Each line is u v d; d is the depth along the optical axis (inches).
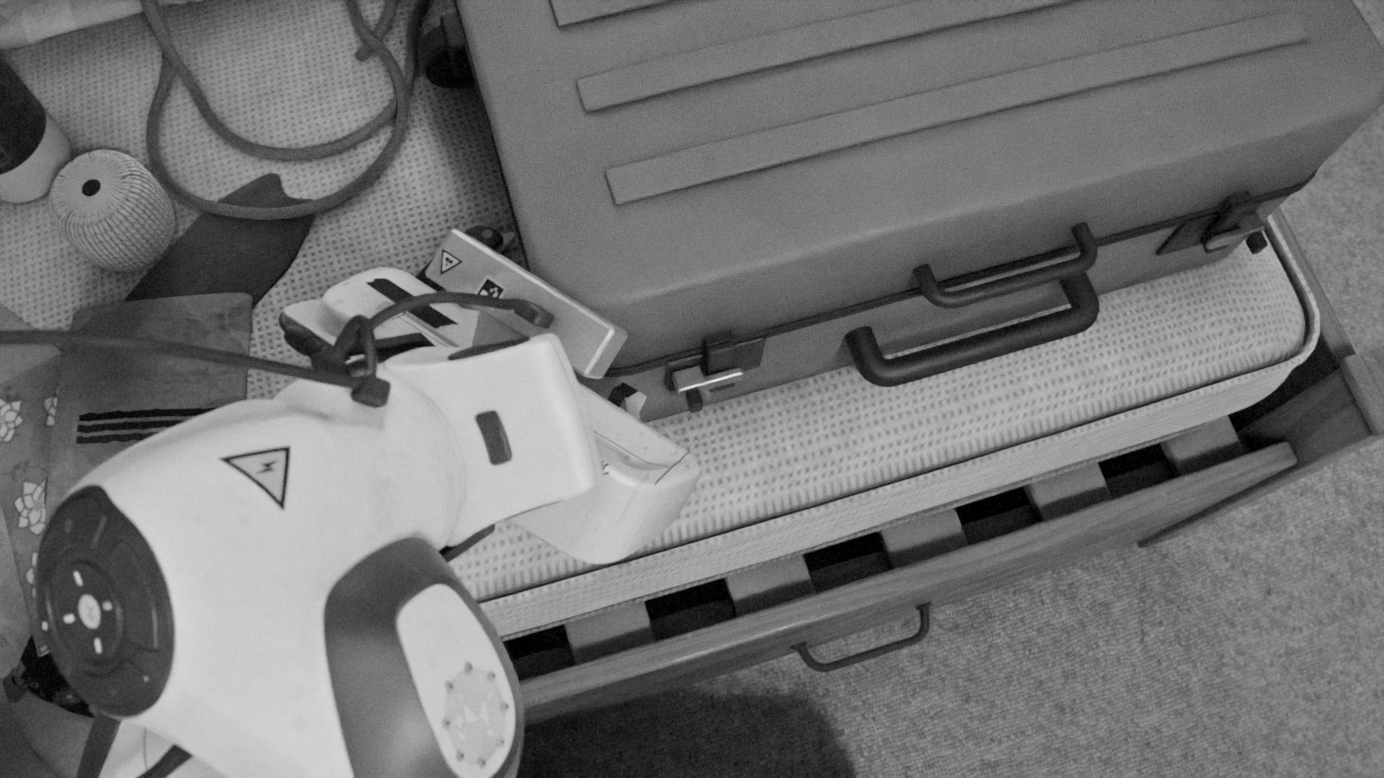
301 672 12.90
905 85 22.86
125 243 28.66
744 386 28.21
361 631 13.26
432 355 16.95
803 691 46.19
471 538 17.56
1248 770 44.97
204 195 31.18
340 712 13.04
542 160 22.14
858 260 22.49
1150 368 30.11
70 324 29.89
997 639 46.98
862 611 34.89
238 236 30.51
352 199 31.16
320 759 12.95
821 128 22.32
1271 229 32.14
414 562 14.43
